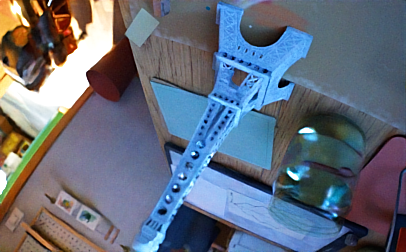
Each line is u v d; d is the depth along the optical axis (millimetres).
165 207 169
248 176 428
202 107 337
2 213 1269
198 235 1123
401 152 233
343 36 184
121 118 1553
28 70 1258
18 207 1303
